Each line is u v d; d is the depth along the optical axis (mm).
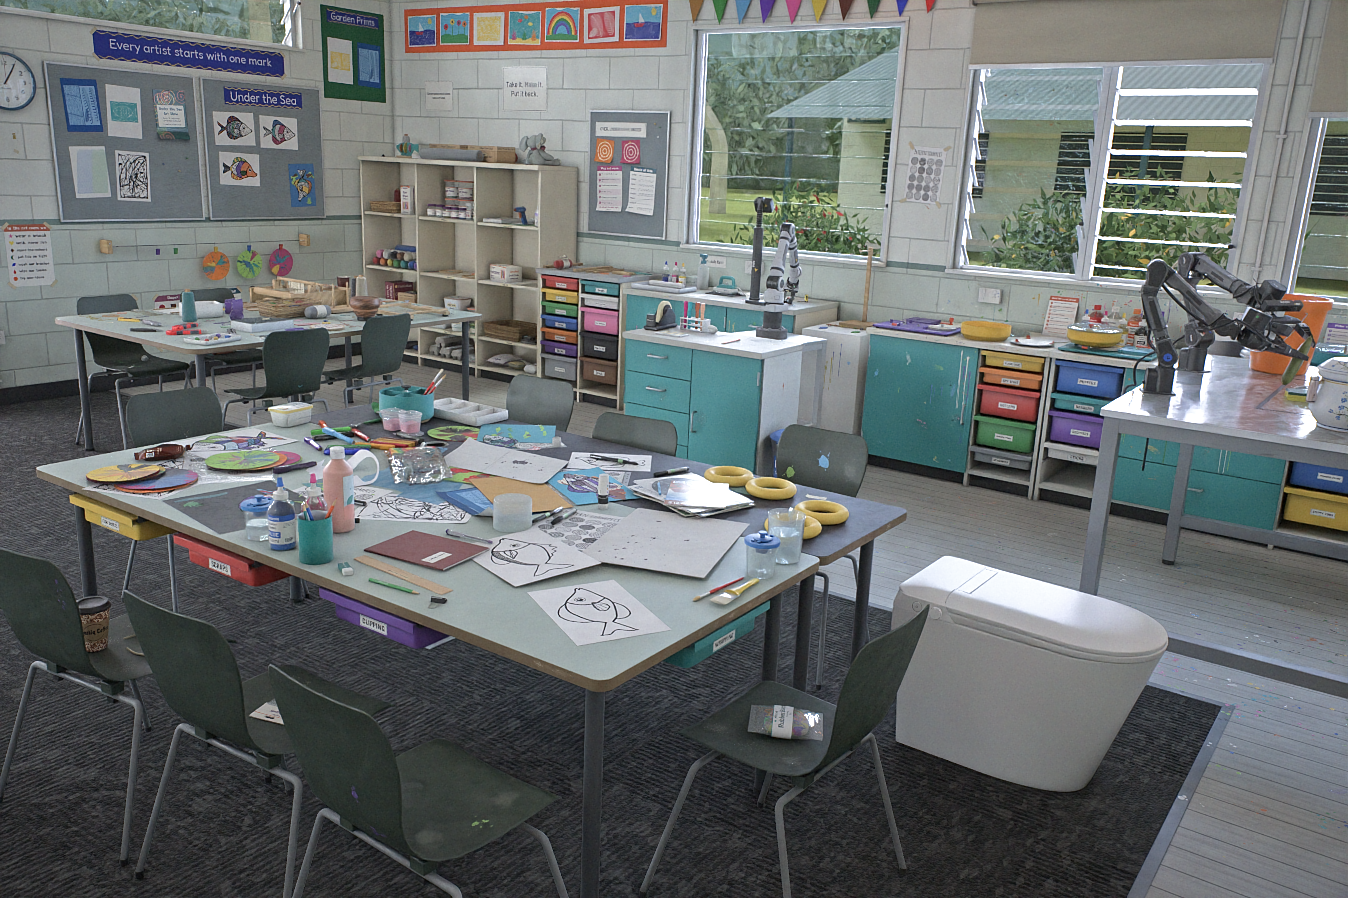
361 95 8176
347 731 1806
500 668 3482
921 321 6021
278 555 2594
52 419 6266
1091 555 3479
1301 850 2731
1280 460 4834
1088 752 2863
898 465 5954
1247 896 2546
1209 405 3479
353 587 2424
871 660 2130
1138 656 2734
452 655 3558
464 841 1975
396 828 1851
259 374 7706
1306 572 4670
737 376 5035
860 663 2097
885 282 6359
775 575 2598
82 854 2518
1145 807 2878
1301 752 3197
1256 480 4911
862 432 5972
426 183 7973
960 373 5594
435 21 8010
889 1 6048
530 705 3257
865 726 2264
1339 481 4744
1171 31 5270
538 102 7599
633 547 2716
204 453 3398
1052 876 2579
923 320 6064
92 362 6918
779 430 5111
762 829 2703
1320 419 3209
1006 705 2886
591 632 2244
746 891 2474
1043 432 5425
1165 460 5105
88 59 6586
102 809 2685
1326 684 3169
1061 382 5338
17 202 6409
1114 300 5654
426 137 8287
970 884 2535
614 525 2898
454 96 8044
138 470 3153
